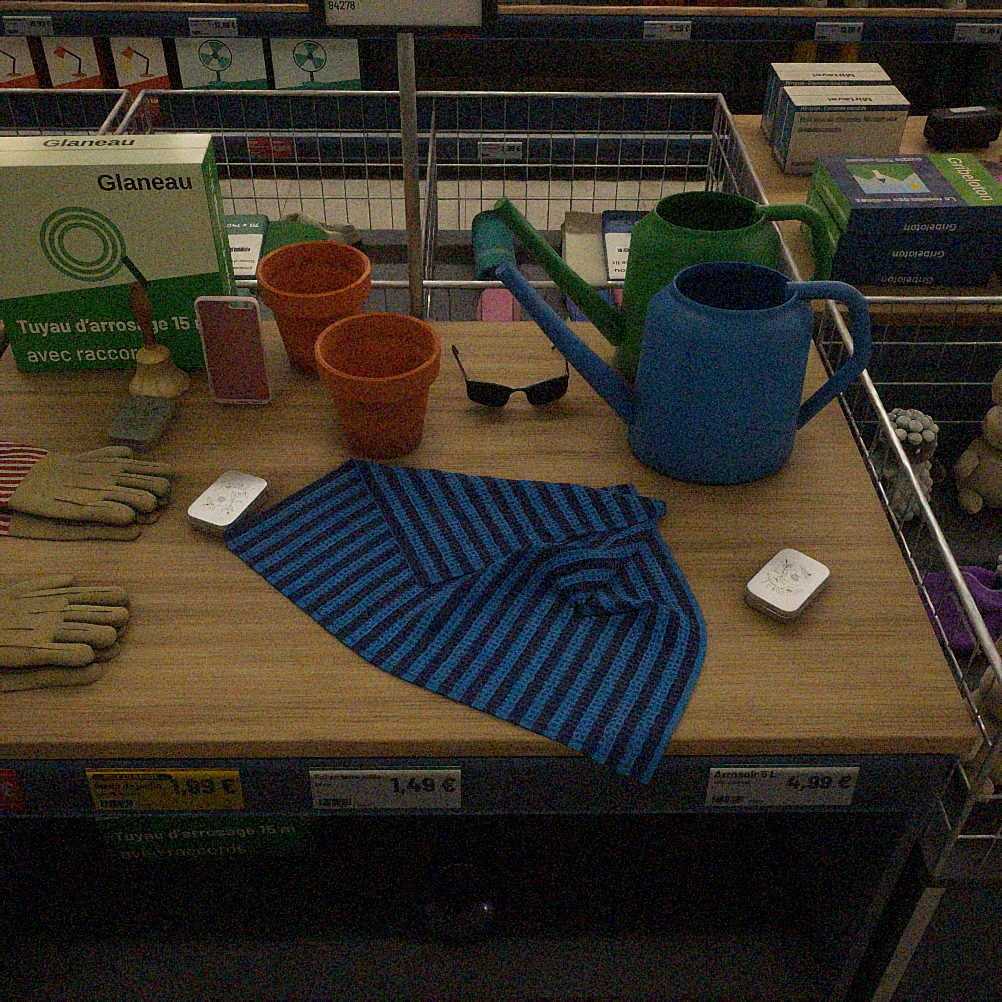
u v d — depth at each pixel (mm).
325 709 1113
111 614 1178
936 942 1386
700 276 1356
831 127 2022
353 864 1649
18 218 1408
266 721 1101
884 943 1446
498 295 2077
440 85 3937
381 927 1574
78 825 1693
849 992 1584
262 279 1477
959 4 3569
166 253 1453
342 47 3672
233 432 1456
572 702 1120
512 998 1502
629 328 1510
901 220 1689
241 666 1154
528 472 1401
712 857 1665
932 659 1173
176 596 1229
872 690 1140
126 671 1147
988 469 1709
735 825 1707
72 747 1084
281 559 1272
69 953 1540
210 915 1585
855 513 1349
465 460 1417
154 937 1559
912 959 1413
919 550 1682
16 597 1191
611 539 1282
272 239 2139
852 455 1435
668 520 1335
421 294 1651
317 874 1636
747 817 1718
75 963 1529
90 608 1183
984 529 1720
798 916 1595
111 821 1572
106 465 1360
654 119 2295
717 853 1670
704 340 1263
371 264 2324
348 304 1478
